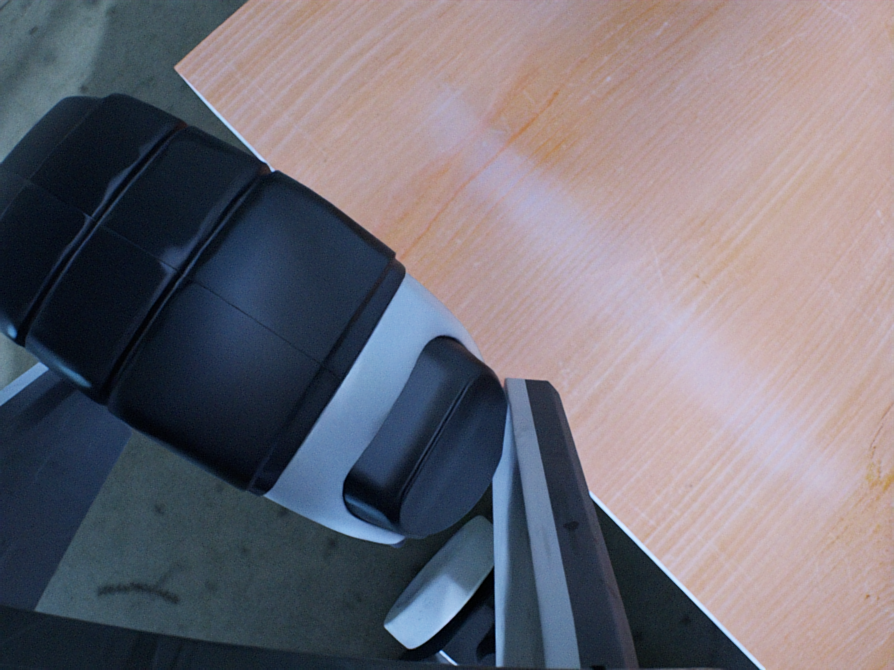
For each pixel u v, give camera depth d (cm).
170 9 107.7
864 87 20.0
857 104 19.9
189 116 103.9
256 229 7.1
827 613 17.6
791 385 18.7
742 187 19.8
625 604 87.5
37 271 6.8
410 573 90.4
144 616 92.0
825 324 18.9
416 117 20.9
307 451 7.4
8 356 100.0
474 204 20.3
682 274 19.5
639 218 19.9
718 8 20.8
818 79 20.2
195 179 7.2
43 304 6.9
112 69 106.7
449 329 8.6
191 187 7.2
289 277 7.1
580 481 7.4
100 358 6.6
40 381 8.5
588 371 19.3
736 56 20.5
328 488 7.6
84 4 109.6
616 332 19.4
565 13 21.1
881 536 17.8
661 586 87.5
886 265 19.0
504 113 20.7
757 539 18.1
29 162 7.6
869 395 18.5
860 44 20.2
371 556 91.2
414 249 20.2
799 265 19.3
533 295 19.8
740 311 19.2
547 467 7.5
